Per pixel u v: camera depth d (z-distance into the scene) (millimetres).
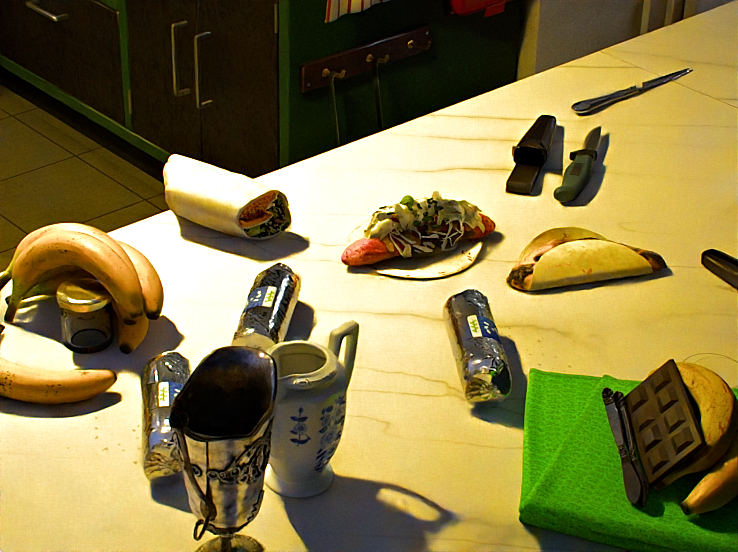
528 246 1799
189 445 1246
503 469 1480
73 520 1404
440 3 3523
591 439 1467
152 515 1412
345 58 3371
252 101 3431
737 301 1741
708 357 1646
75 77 3970
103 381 1551
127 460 1479
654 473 1409
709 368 1629
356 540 1390
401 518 1416
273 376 1278
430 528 1406
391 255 1781
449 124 2103
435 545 1386
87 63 3904
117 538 1385
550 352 1648
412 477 1467
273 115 3390
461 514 1423
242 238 1834
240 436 1232
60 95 4059
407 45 3482
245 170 3539
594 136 2052
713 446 1394
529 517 1402
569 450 1452
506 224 1876
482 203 1919
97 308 1599
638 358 1642
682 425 1420
